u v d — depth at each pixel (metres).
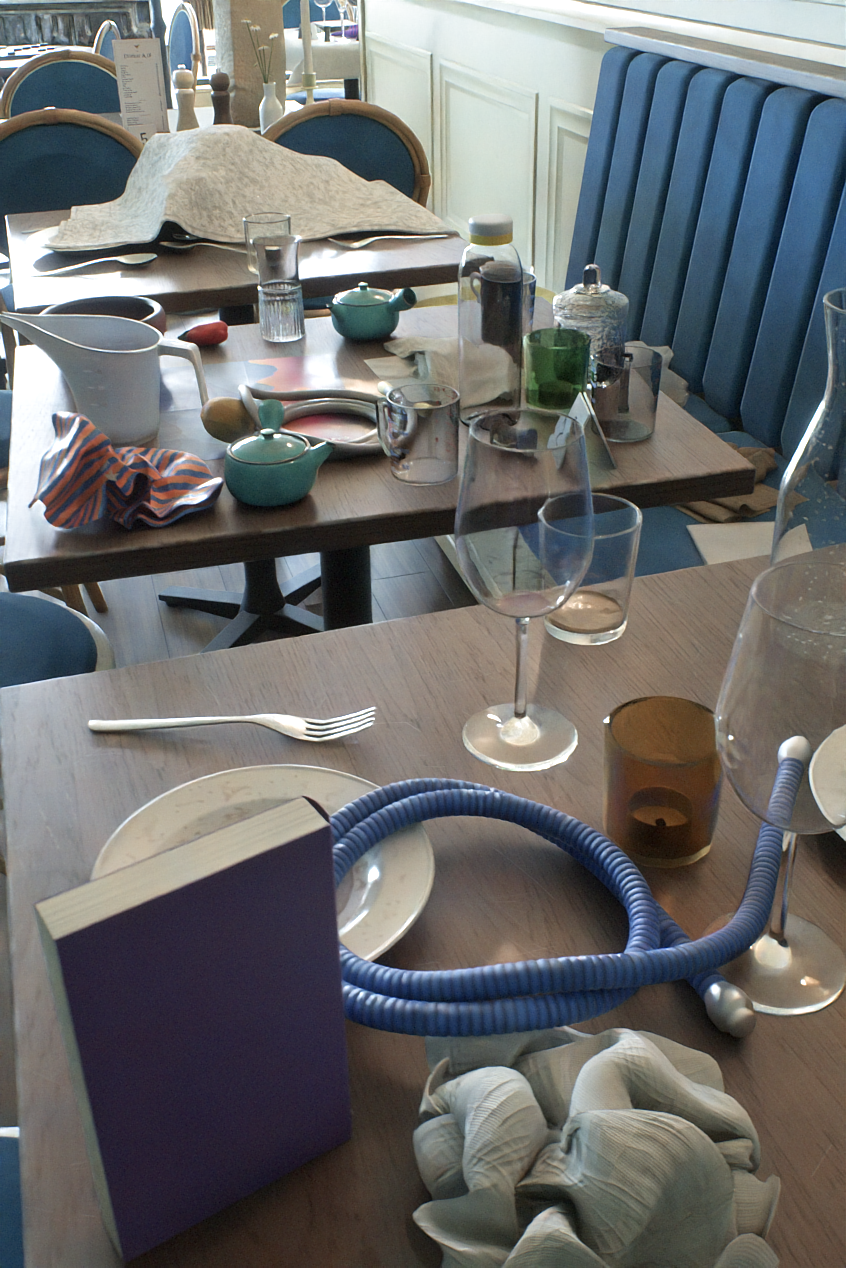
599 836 0.707
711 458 1.240
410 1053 0.617
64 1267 0.525
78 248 1.970
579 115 2.804
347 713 0.872
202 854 0.474
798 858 0.732
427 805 0.729
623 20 2.524
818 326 1.809
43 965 0.673
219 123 2.792
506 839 0.753
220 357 1.545
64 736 0.856
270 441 1.155
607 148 2.434
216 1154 0.529
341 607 1.509
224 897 0.473
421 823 0.768
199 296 1.817
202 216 2.033
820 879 0.716
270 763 0.824
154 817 0.750
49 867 0.741
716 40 2.195
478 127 3.494
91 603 2.557
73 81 3.396
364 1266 0.522
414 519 1.156
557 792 0.791
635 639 0.948
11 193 2.499
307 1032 0.529
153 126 2.758
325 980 0.522
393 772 0.813
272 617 2.403
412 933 0.687
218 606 2.464
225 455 1.163
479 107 3.462
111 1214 0.514
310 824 0.488
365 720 0.842
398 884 0.697
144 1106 0.494
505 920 0.694
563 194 2.992
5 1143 0.892
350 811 0.728
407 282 1.896
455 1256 0.482
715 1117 0.515
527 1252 0.467
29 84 3.399
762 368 1.948
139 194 2.236
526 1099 0.518
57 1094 0.600
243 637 2.356
